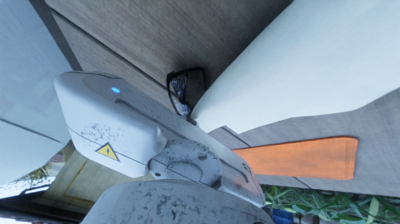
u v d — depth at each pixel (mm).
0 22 567
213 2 89
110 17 123
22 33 648
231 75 103
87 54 181
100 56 175
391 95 100
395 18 61
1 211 2214
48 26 736
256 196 88
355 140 148
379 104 109
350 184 251
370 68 82
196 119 166
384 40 69
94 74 65
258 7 83
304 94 114
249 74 97
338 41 72
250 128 200
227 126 220
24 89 778
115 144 59
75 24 148
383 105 109
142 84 198
